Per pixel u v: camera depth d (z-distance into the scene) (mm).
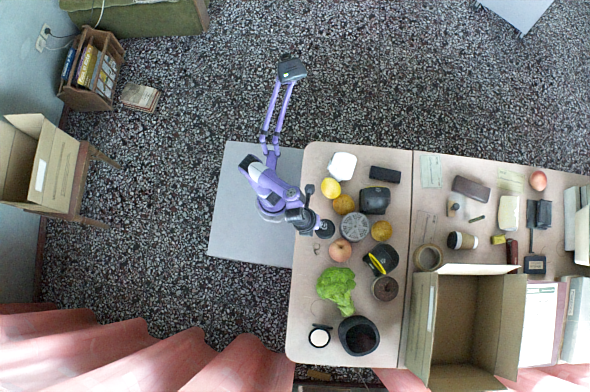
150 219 2214
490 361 1178
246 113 2313
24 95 1835
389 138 2280
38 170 1454
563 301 1237
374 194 1319
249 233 1627
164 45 2405
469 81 2344
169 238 2195
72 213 1772
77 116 2333
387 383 1486
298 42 2392
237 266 2167
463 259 1419
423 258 1422
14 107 1762
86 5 1879
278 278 2155
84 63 2026
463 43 2393
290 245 1617
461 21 2425
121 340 1724
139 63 2386
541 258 1399
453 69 2358
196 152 2277
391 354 1365
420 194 1462
